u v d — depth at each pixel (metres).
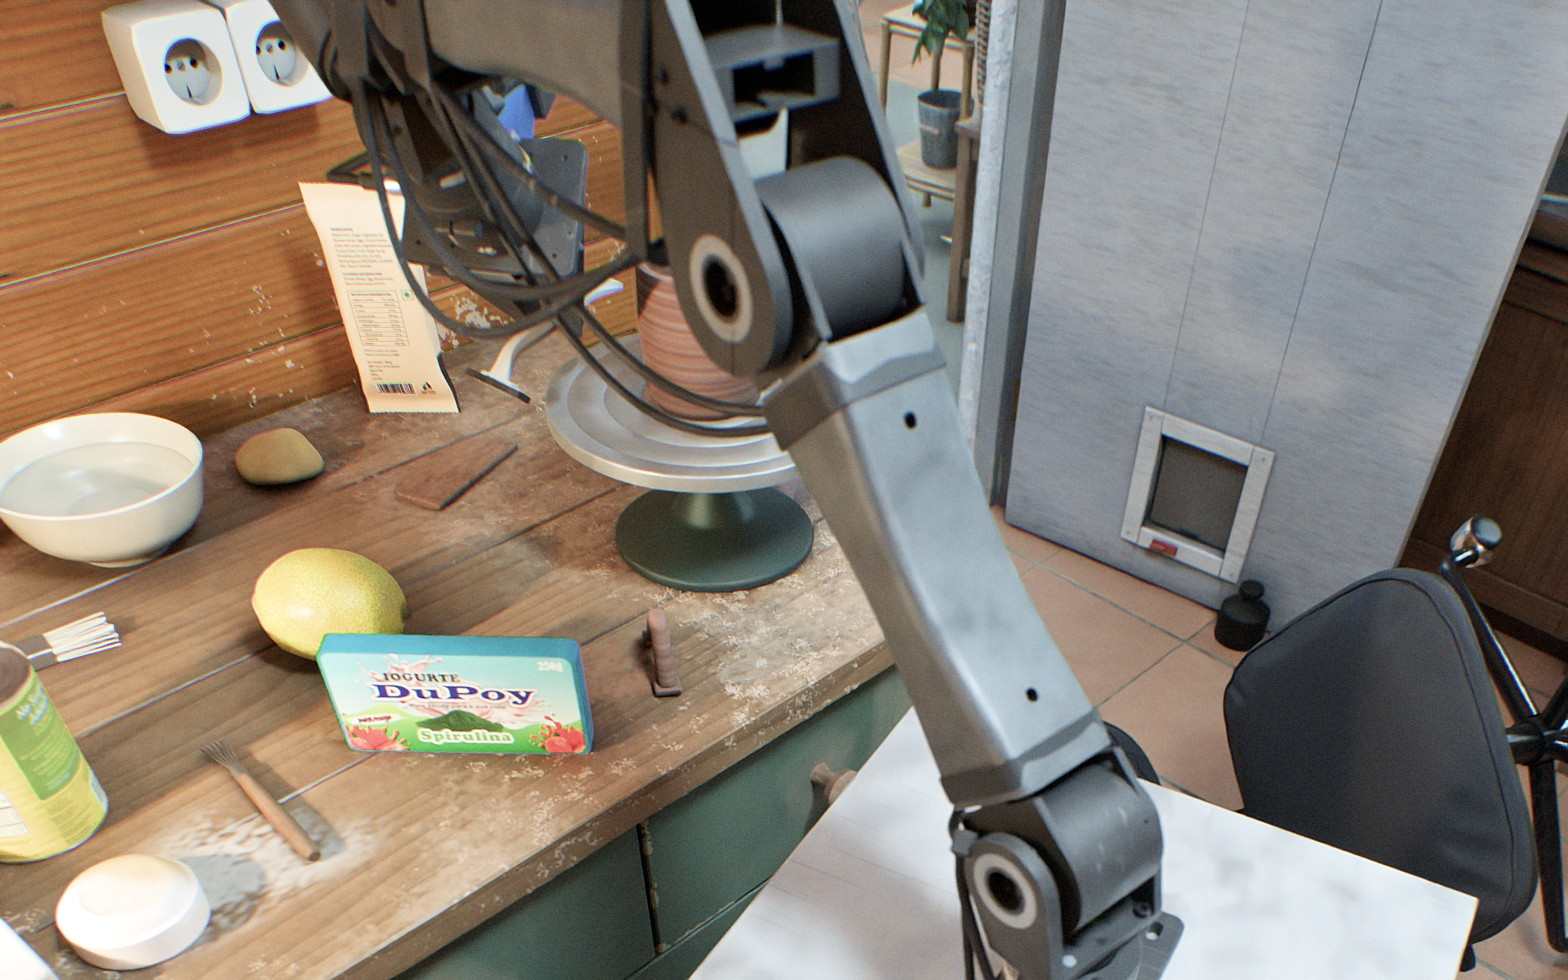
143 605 0.912
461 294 1.159
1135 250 2.037
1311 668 1.568
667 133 0.476
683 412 0.892
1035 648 0.560
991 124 2.148
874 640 0.938
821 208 0.489
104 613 0.903
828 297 0.497
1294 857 0.764
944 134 3.155
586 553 0.985
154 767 0.809
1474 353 1.856
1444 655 1.415
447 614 0.926
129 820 0.779
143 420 0.954
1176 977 0.699
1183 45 1.819
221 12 0.884
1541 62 1.607
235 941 0.725
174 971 0.709
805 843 0.746
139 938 0.694
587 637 0.919
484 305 1.182
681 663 0.907
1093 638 2.298
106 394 0.989
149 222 0.948
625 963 0.947
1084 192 2.026
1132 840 0.571
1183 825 0.776
